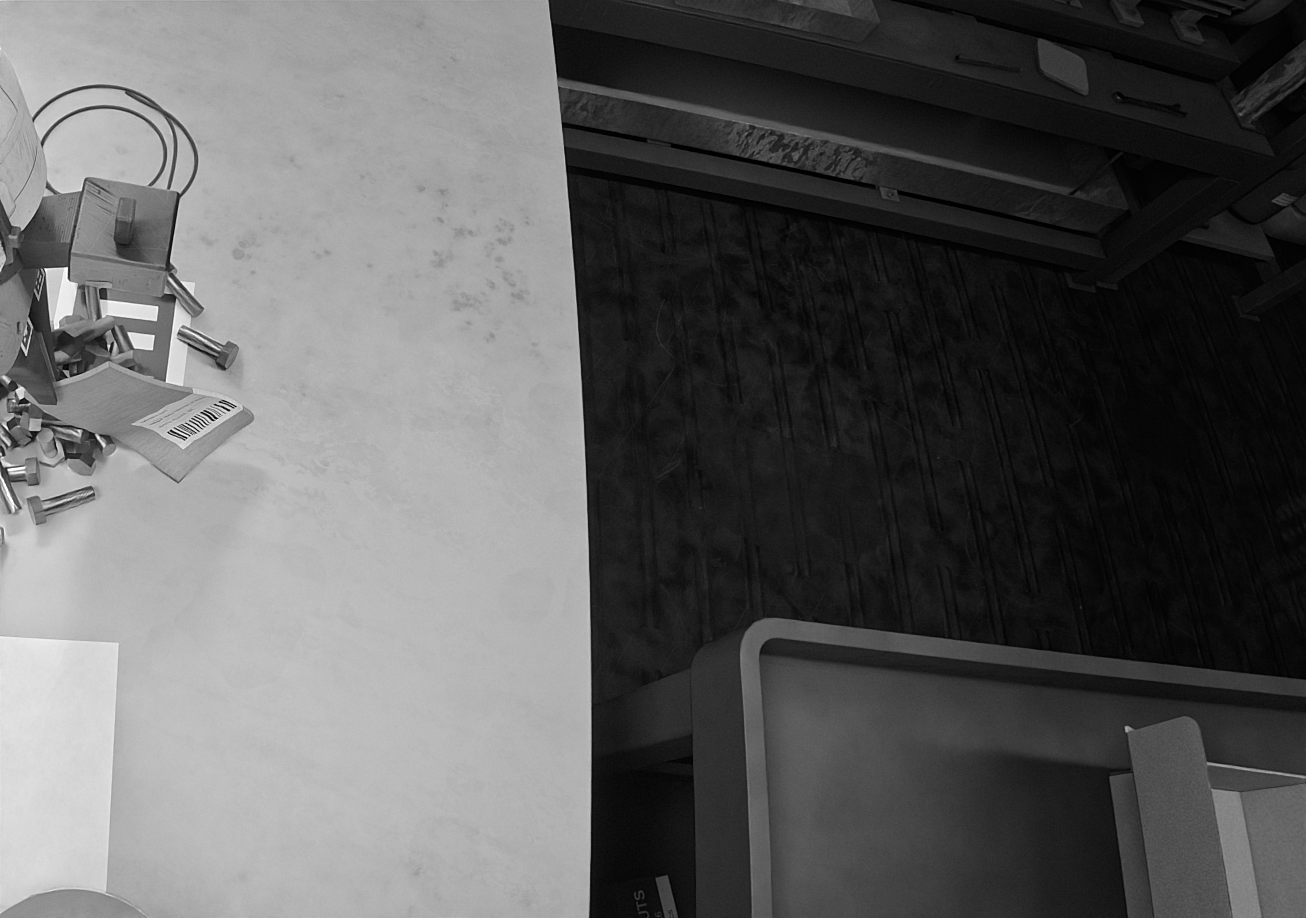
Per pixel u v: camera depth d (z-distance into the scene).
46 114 0.787
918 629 1.441
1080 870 0.564
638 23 1.481
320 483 0.647
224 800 0.553
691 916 1.092
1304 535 1.521
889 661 0.615
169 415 0.618
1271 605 1.456
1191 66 1.449
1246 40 1.886
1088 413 1.637
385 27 0.846
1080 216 1.682
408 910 0.526
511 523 0.636
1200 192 1.489
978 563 1.495
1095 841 0.573
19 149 0.369
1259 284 1.805
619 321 1.699
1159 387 1.669
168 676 0.586
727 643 0.618
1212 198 1.493
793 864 0.573
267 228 0.740
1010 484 1.565
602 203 1.822
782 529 1.520
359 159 0.774
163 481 0.645
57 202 0.422
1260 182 1.455
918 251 1.801
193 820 0.548
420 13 0.857
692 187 1.780
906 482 1.563
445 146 0.784
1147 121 1.394
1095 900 0.555
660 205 1.826
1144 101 1.408
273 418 0.668
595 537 1.510
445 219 0.750
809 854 0.576
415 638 0.600
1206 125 1.401
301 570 0.619
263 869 0.536
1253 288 1.799
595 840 1.136
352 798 0.555
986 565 1.493
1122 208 1.638
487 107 0.806
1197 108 1.419
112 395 0.571
